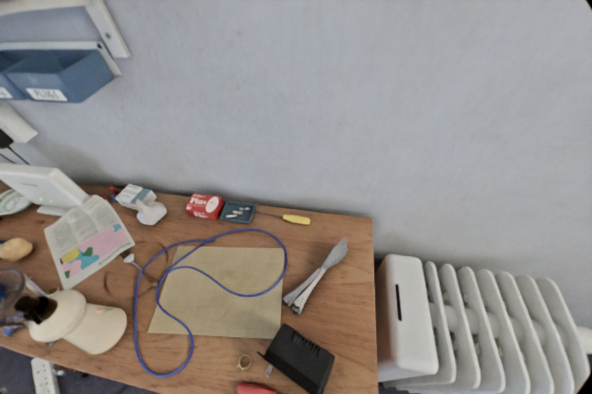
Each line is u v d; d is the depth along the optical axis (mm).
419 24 285
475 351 500
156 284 483
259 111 417
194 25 331
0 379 974
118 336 414
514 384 450
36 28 377
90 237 567
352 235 530
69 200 575
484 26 275
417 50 305
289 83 369
